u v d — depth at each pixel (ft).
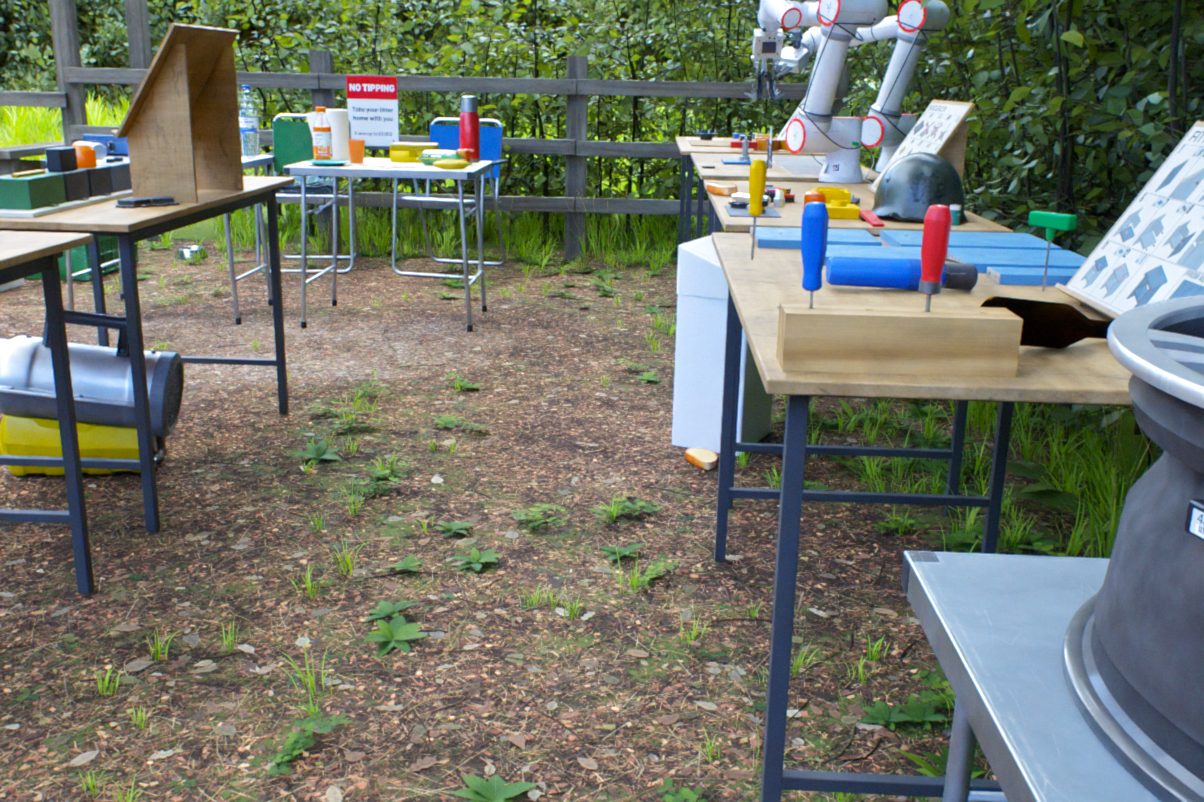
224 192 10.408
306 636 7.500
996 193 14.022
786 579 4.832
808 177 13.355
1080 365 4.653
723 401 8.438
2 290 18.538
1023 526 9.165
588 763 6.182
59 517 7.916
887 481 10.630
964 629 2.815
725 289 10.871
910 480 10.661
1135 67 13.319
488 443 11.468
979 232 8.250
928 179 9.161
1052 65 15.530
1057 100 10.880
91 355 10.181
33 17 69.137
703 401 11.267
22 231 8.485
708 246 11.306
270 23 25.211
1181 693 2.181
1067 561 3.230
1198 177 5.429
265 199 11.484
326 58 22.242
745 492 8.632
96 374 10.090
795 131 12.527
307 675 6.866
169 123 9.371
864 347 4.436
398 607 7.844
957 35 17.858
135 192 9.538
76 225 8.220
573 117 22.330
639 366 14.393
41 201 8.643
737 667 7.218
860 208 10.202
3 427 10.114
